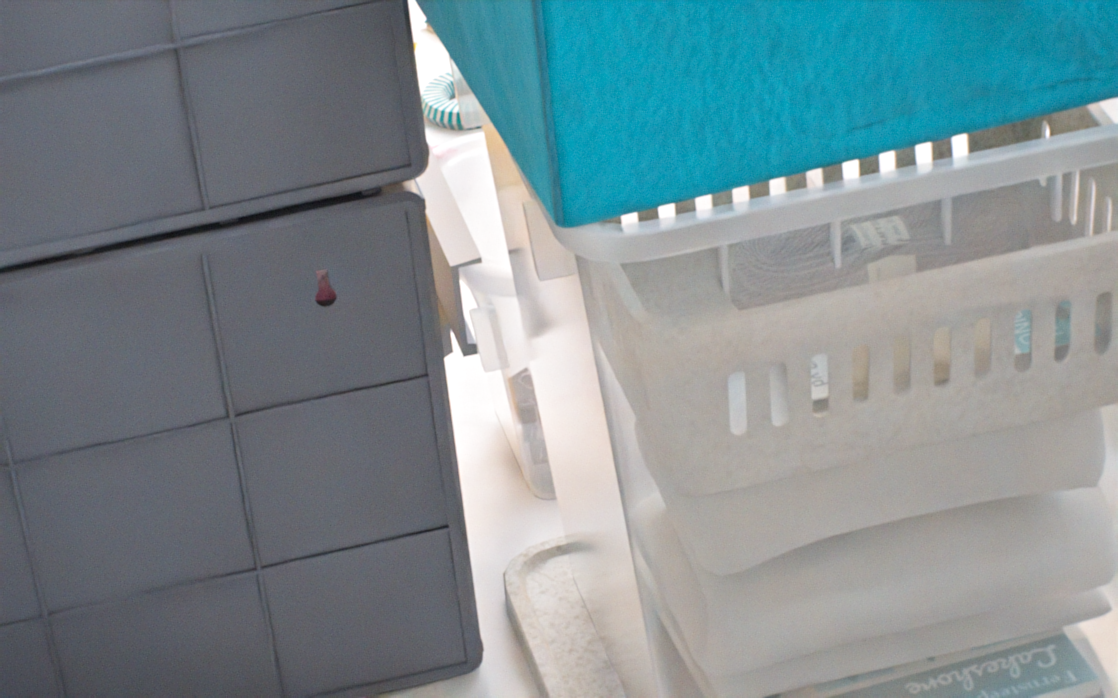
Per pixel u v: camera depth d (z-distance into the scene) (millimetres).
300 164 1264
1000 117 1143
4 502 1313
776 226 1122
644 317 1184
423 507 1364
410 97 1259
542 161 1110
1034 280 1205
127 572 1345
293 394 1319
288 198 1268
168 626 1365
